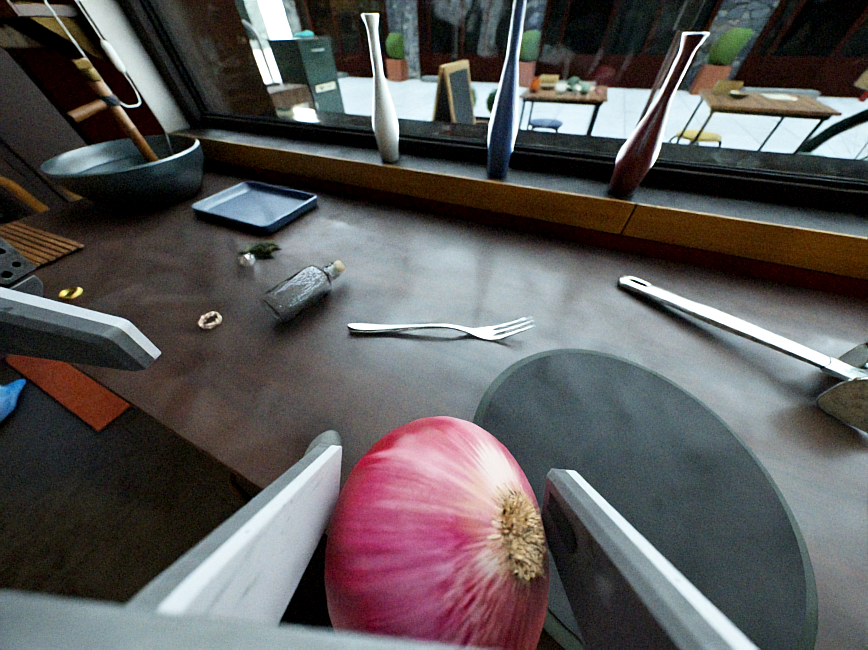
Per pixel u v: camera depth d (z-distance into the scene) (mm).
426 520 64
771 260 331
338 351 280
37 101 1230
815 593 135
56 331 77
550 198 386
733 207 338
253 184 547
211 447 218
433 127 661
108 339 80
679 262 374
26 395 1188
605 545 54
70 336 78
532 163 429
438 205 468
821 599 155
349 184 515
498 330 295
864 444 211
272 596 54
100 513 892
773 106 1517
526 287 342
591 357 228
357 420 231
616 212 364
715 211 332
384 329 290
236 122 617
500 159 395
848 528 177
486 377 256
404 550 60
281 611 58
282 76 2747
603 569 53
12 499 924
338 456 84
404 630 55
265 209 492
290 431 225
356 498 72
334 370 264
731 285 338
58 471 980
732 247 338
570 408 199
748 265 344
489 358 271
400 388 250
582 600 59
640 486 165
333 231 443
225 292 345
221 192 513
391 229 444
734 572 139
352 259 389
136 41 550
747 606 131
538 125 2372
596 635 53
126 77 544
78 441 1051
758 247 328
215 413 237
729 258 347
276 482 62
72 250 409
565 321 302
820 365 233
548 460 175
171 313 321
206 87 672
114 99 453
